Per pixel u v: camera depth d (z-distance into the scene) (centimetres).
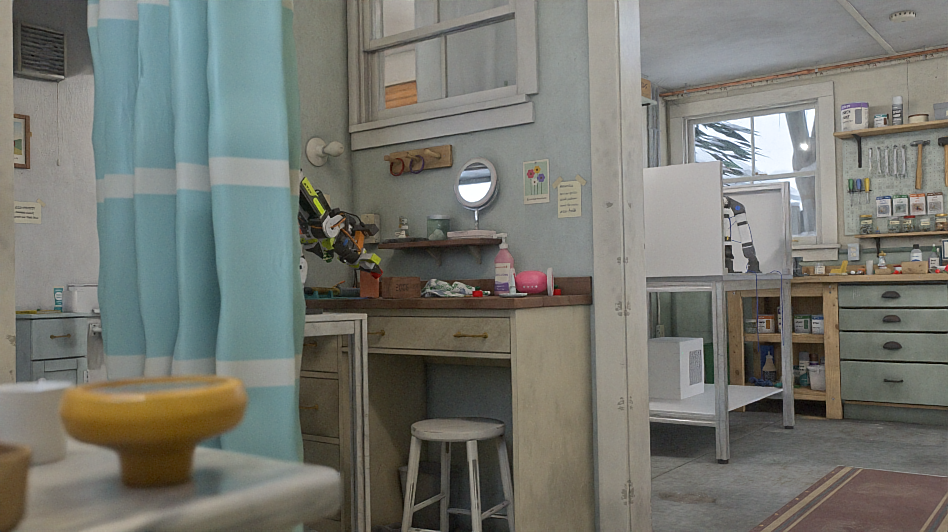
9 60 234.2
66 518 34.0
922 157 550.4
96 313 417.0
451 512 281.0
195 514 35.6
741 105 622.4
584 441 270.8
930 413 502.0
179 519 35.0
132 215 120.6
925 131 549.4
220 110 106.8
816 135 599.8
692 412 415.2
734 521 309.2
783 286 487.8
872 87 570.7
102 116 124.3
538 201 288.5
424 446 316.2
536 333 249.7
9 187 233.2
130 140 121.6
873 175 568.0
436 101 322.8
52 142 403.6
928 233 538.0
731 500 338.6
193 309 111.3
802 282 535.1
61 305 397.2
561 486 258.6
